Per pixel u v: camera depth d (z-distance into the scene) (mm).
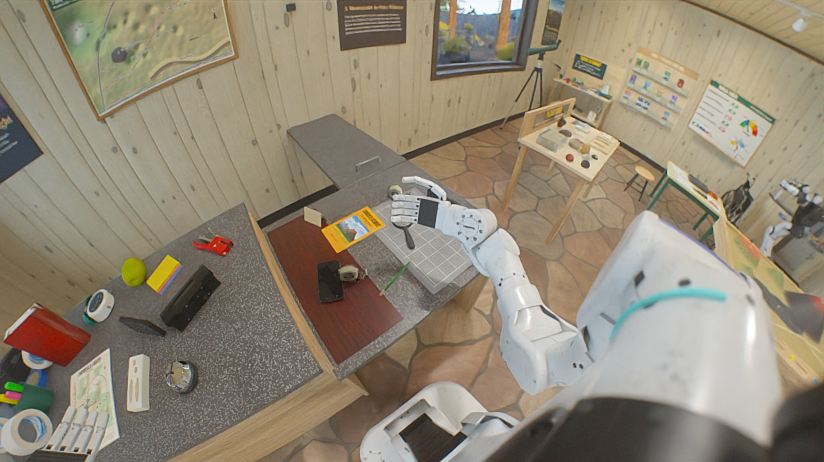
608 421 56
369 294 761
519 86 3225
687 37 1701
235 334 487
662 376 56
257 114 1398
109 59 554
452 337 1391
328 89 1633
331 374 616
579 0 2657
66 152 571
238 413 365
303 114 1628
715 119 1898
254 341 483
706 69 1704
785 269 1373
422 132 2566
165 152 1079
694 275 80
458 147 2918
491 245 549
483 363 1281
